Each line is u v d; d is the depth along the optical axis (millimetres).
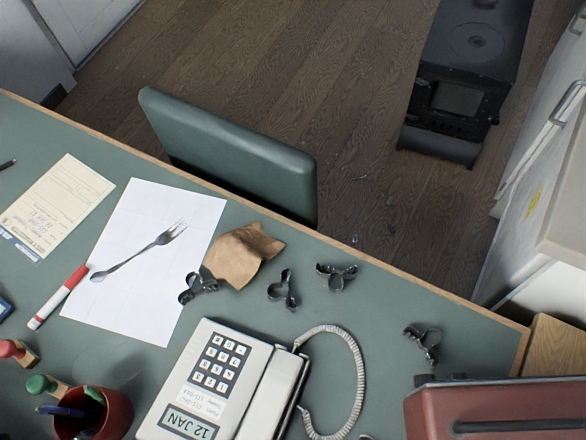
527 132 1470
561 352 726
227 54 2089
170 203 887
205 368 701
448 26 1491
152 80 2041
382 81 1968
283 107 1931
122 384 739
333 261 816
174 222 868
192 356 715
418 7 2163
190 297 788
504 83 1392
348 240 1638
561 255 651
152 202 890
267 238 835
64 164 941
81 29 2028
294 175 770
